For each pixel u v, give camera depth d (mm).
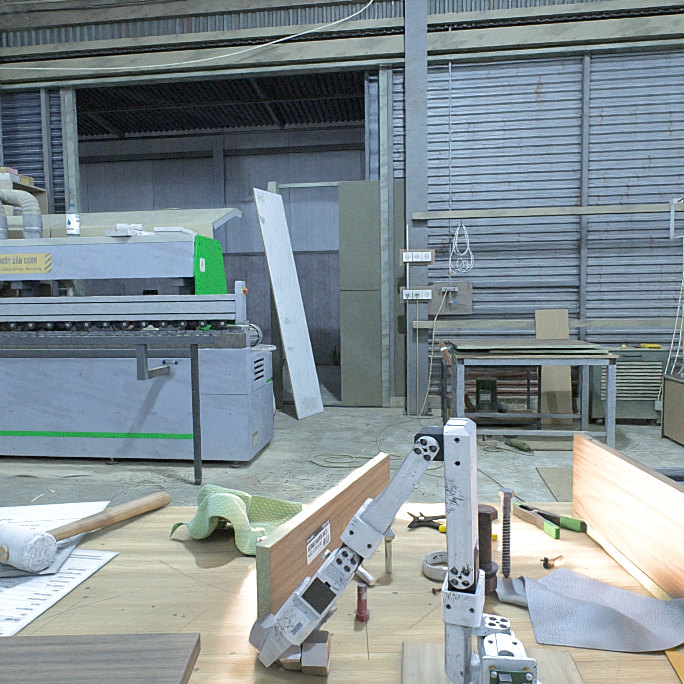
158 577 805
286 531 684
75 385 3905
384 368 5858
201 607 725
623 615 649
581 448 950
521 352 4062
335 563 546
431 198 5754
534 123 5592
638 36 5174
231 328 3889
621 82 5465
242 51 5469
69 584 786
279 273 5540
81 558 867
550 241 5649
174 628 679
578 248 5609
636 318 5605
